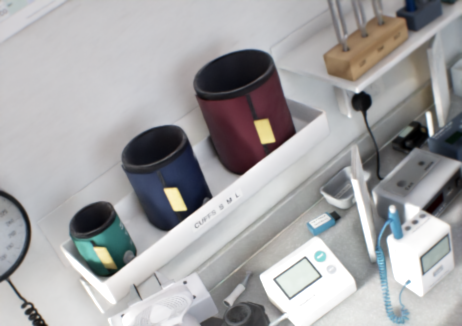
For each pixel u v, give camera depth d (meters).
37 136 1.061
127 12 1.072
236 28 1.212
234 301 1.354
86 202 1.160
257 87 1.020
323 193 1.453
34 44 0.999
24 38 0.986
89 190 1.155
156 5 1.098
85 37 1.045
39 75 1.024
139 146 1.074
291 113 1.202
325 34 1.313
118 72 1.105
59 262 1.174
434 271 1.192
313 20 1.309
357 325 1.214
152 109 1.172
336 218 1.420
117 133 1.148
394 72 1.518
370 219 1.301
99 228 0.989
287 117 1.091
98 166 1.150
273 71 1.040
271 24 1.256
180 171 1.014
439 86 1.485
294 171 1.440
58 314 1.213
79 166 1.128
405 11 1.218
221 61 1.115
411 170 1.355
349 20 1.328
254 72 1.125
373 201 1.438
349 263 1.331
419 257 1.147
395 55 1.179
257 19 1.233
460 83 1.585
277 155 1.084
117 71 1.103
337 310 1.255
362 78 1.156
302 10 1.288
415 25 1.207
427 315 1.179
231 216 1.379
